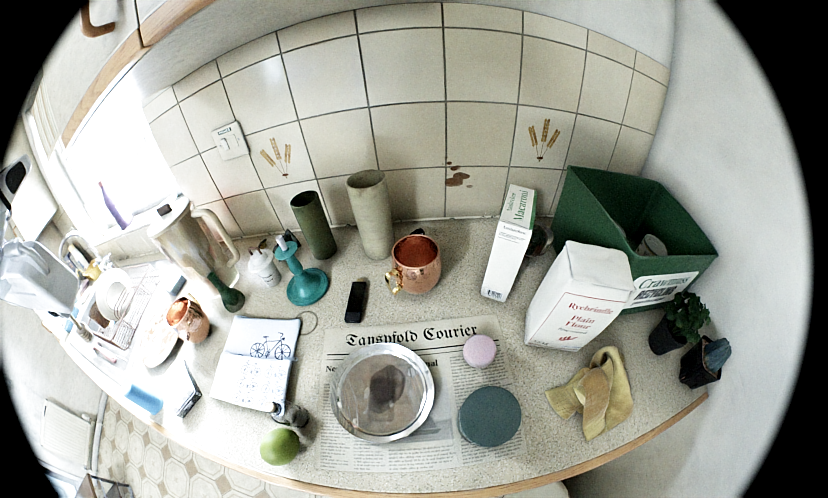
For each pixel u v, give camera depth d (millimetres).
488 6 257
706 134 200
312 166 527
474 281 506
